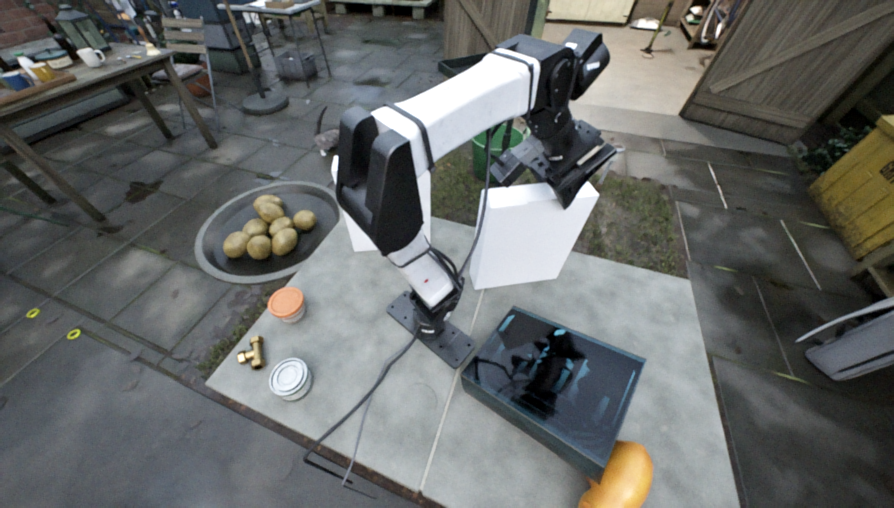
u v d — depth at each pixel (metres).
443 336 0.619
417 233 0.343
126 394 1.348
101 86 1.952
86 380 1.393
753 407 1.256
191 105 2.460
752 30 2.322
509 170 0.459
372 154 0.270
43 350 1.497
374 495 1.096
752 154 2.476
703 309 1.558
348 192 0.330
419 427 0.522
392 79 3.742
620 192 2.197
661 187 2.216
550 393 0.459
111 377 1.399
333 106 3.272
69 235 2.041
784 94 2.387
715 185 2.230
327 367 0.594
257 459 1.176
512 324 0.574
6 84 1.742
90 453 1.203
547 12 1.155
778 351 1.406
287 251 0.979
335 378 0.579
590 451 0.392
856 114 2.624
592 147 0.451
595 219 2.008
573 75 0.345
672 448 0.493
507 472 0.477
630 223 1.985
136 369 1.418
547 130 0.422
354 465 1.157
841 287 1.626
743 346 1.426
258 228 1.002
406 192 0.292
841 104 2.635
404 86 3.588
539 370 0.492
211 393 1.343
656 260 1.765
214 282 1.746
